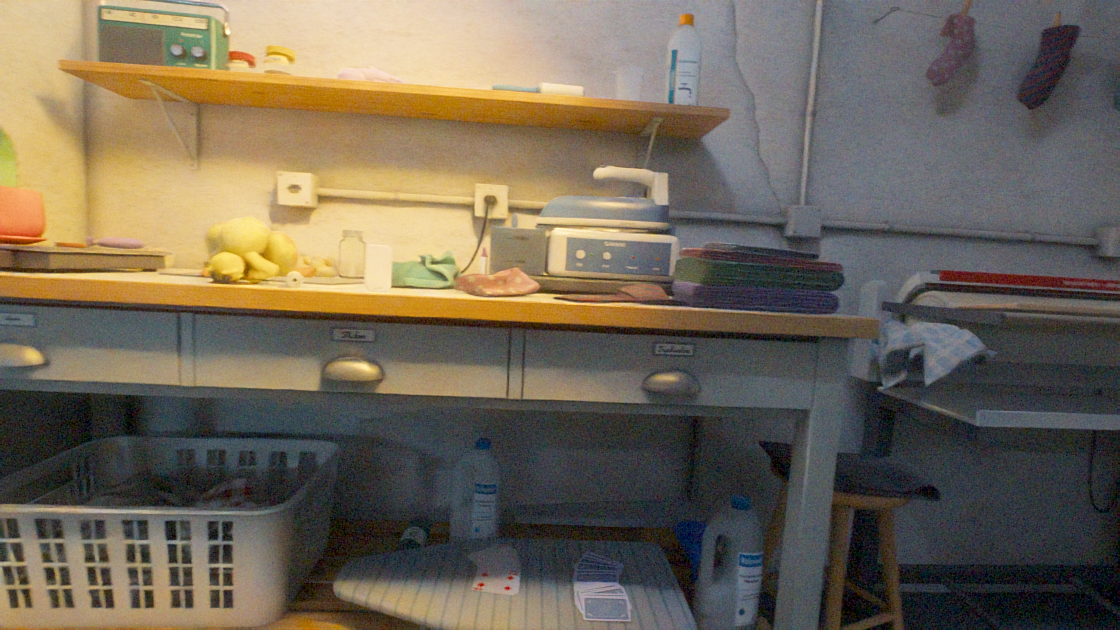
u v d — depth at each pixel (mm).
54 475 1282
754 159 1447
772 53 1420
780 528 1264
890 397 1331
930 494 1104
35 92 1183
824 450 905
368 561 1092
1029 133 1483
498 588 1020
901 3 1429
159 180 1352
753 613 1050
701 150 1434
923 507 1574
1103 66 1478
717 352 876
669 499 1521
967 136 1473
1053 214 1511
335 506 1460
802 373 889
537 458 1482
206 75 1137
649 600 1014
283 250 865
